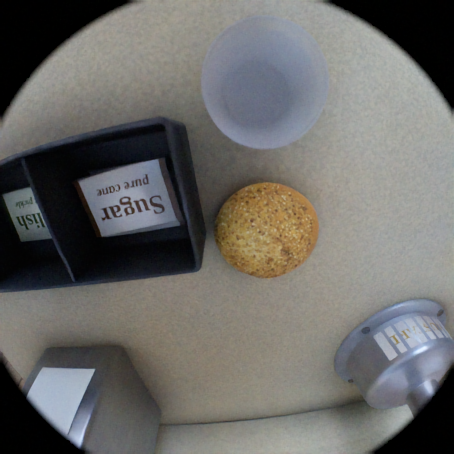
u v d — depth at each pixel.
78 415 0.159
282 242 0.141
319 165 0.156
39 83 0.124
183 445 0.281
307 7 0.112
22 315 0.212
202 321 0.217
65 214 0.133
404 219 0.176
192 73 0.130
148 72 0.128
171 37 0.120
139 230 0.159
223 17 0.116
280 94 0.136
